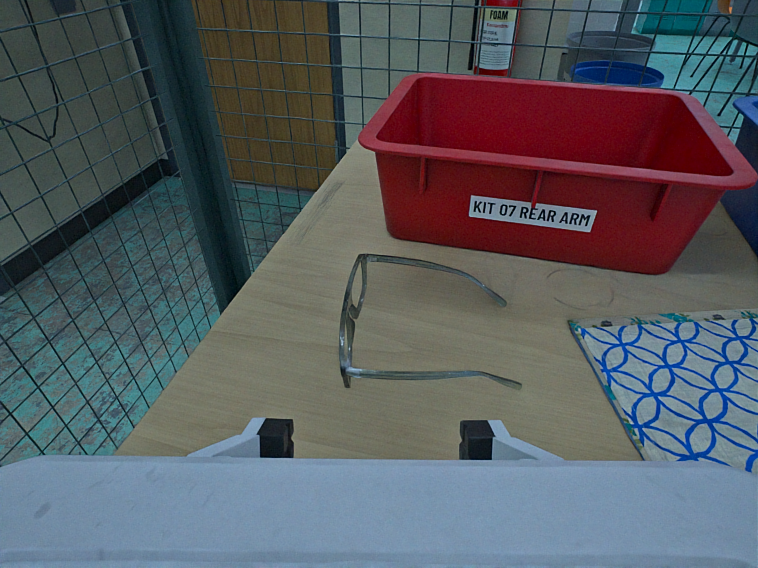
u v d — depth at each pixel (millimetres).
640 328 423
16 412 1441
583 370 392
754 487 111
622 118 605
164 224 2285
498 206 476
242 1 2005
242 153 2473
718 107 3544
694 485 113
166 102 901
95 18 2090
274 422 169
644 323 430
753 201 523
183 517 100
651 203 432
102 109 2200
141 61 2296
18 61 1799
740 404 359
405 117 589
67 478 114
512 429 349
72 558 91
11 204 1855
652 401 362
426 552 90
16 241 1898
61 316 1777
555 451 334
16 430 1392
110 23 2169
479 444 159
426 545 92
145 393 1495
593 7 2821
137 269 2004
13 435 1379
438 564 90
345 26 1962
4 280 1876
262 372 392
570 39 2585
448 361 401
